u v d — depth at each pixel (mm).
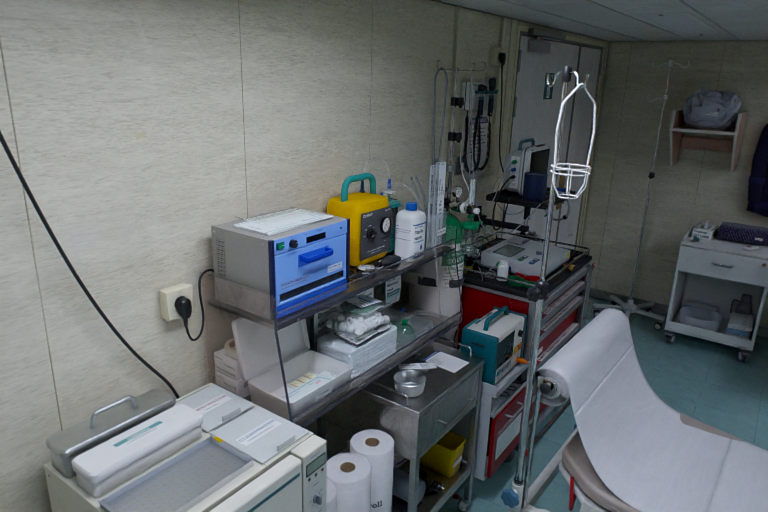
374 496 1855
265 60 1676
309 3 1773
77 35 1240
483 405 2280
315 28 1815
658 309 4576
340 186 2071
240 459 1350
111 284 1419
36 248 1258
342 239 1694
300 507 1393
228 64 1573
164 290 1535
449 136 2500
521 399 2492
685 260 3838
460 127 2713
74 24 1231
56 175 1262
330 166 2005
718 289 4175
